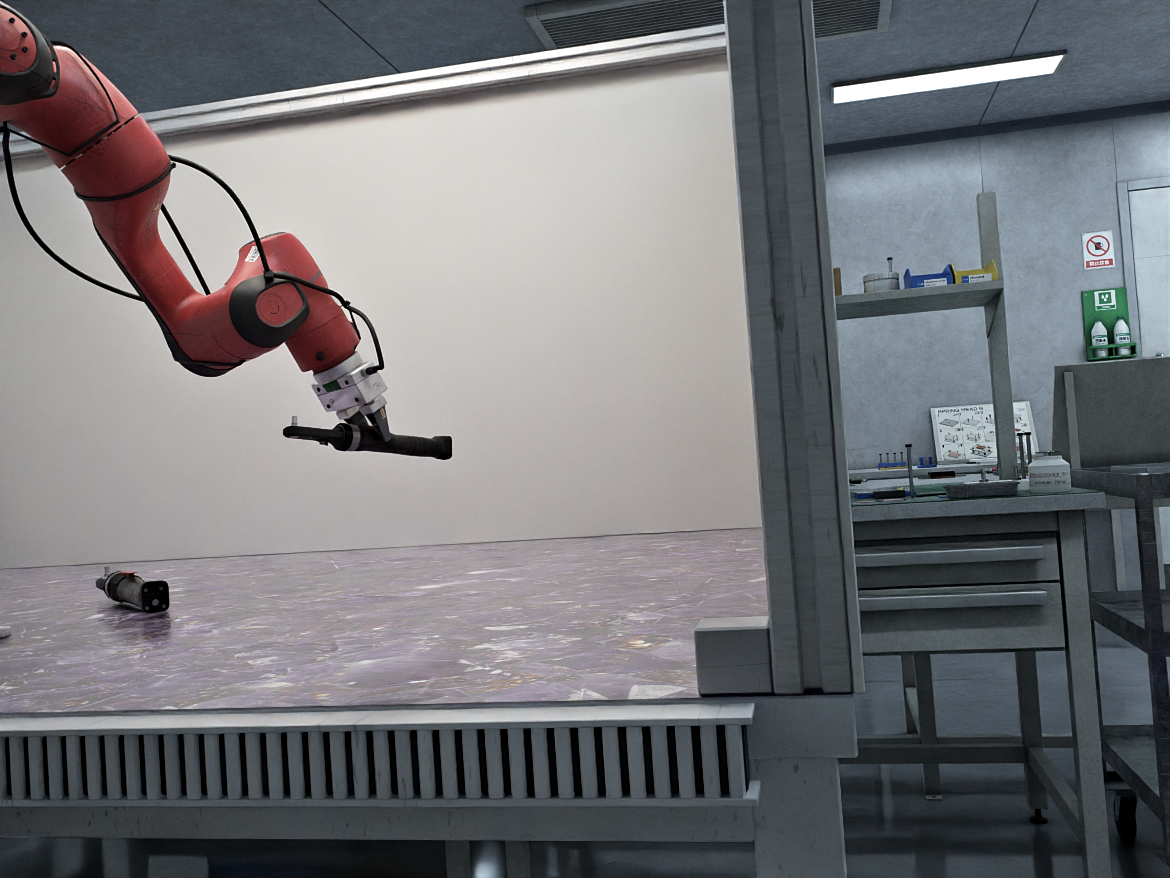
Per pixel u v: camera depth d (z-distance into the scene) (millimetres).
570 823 578
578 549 1618
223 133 2059
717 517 1847
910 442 5248
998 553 1911
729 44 557
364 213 1995
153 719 608
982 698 3694
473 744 548
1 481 2151
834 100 4608
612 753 533
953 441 5088
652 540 1700
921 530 1978
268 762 572
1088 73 4533
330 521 1999
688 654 680
